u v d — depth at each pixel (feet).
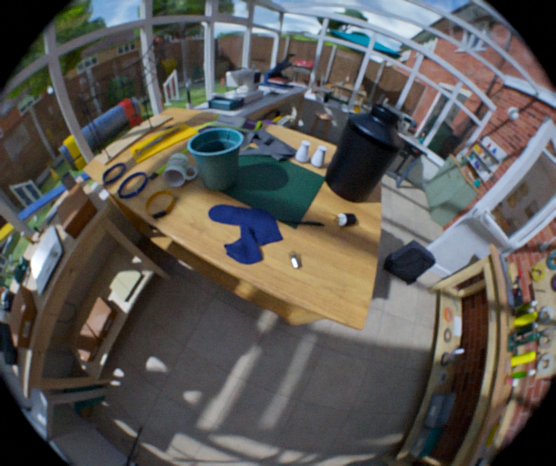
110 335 2.238
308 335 3.729
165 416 2.024
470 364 2.129
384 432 2.116
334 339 3.718
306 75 15.374
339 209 1.896
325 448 2.001
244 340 3.501
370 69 11.778
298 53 13.255
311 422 2.492
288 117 8.232
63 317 1.783
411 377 3.067
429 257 3.538
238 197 1.777
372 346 3.644
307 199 1.886
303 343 3.615
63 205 1.180
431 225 6.503
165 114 2.950
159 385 2.474
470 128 4.662
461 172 4.687
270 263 1.462
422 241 5.839
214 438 1.974
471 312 3.214
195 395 2.569
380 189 2.248
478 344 2.267
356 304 1.351
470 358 2.270
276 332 3.696
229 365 3.133
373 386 3.021
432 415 1.632
